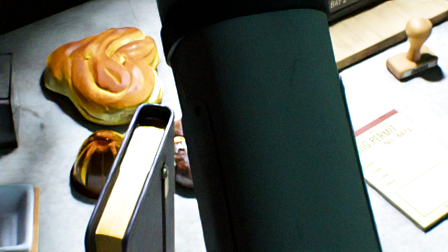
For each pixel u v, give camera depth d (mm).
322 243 391
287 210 392
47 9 1841
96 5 1293
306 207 393
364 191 412
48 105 1152
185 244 1006
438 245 1011
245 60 403
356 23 1247
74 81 1126
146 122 822
